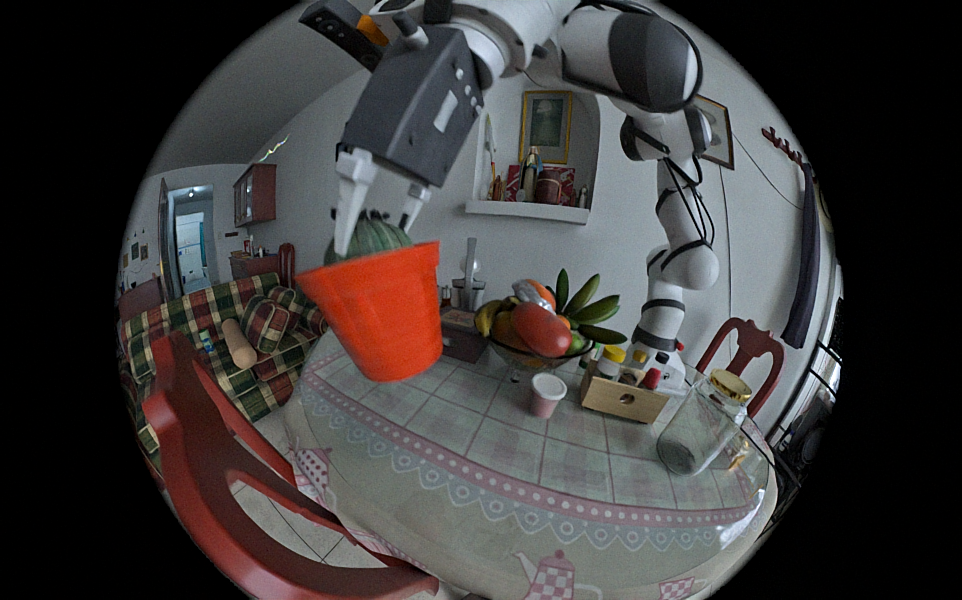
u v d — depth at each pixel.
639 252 0.707
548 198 0.744
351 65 0.732
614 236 0.728
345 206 0.100
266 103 0.767
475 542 0.173
